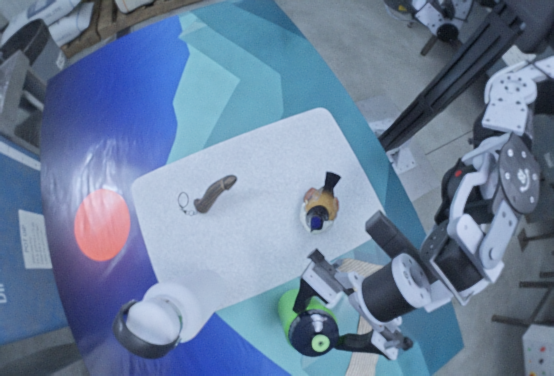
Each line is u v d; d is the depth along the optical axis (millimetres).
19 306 347
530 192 126
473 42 298
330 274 231
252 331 389
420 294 173
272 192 460
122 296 389
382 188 478
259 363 371
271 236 437
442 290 172
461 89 389
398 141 650
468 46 309
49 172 449
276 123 503
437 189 1291
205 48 566
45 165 453
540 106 172
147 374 346
